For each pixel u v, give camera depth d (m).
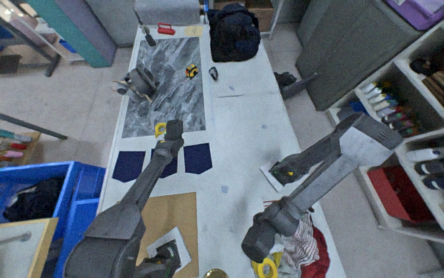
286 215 0.308
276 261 0.432
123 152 0.693
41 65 1.954
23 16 1.954
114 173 0.654
